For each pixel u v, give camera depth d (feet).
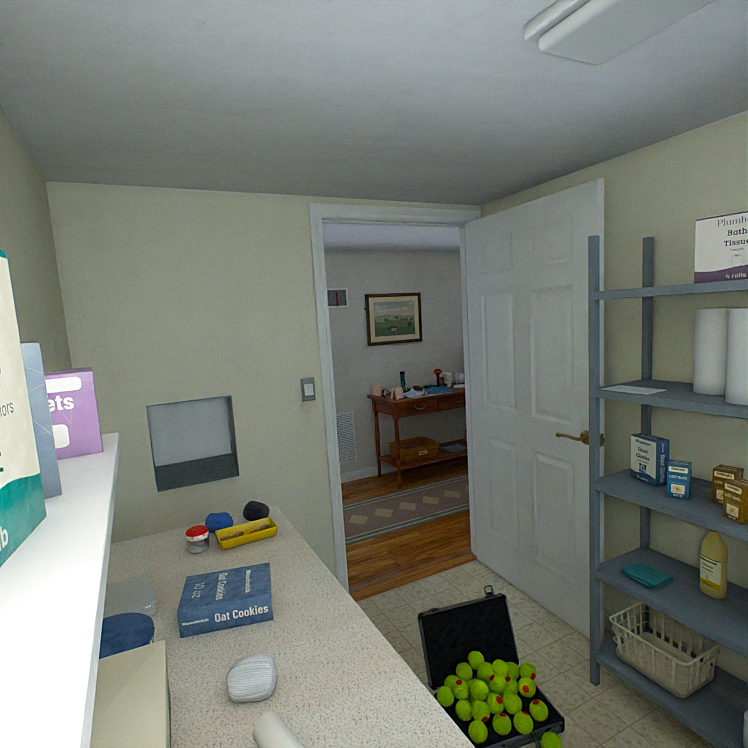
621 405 6.817
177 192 6.665
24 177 4.612
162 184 6.423
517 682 6.201
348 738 2.380
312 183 6.819
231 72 3.673
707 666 5.604
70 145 4.900
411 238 12.430
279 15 3.024
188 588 3.471
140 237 6.508
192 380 6.967
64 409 1.830
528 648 7.119
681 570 6.017
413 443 15.323
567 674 6.574
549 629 7.507
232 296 7.117
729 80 4.349
